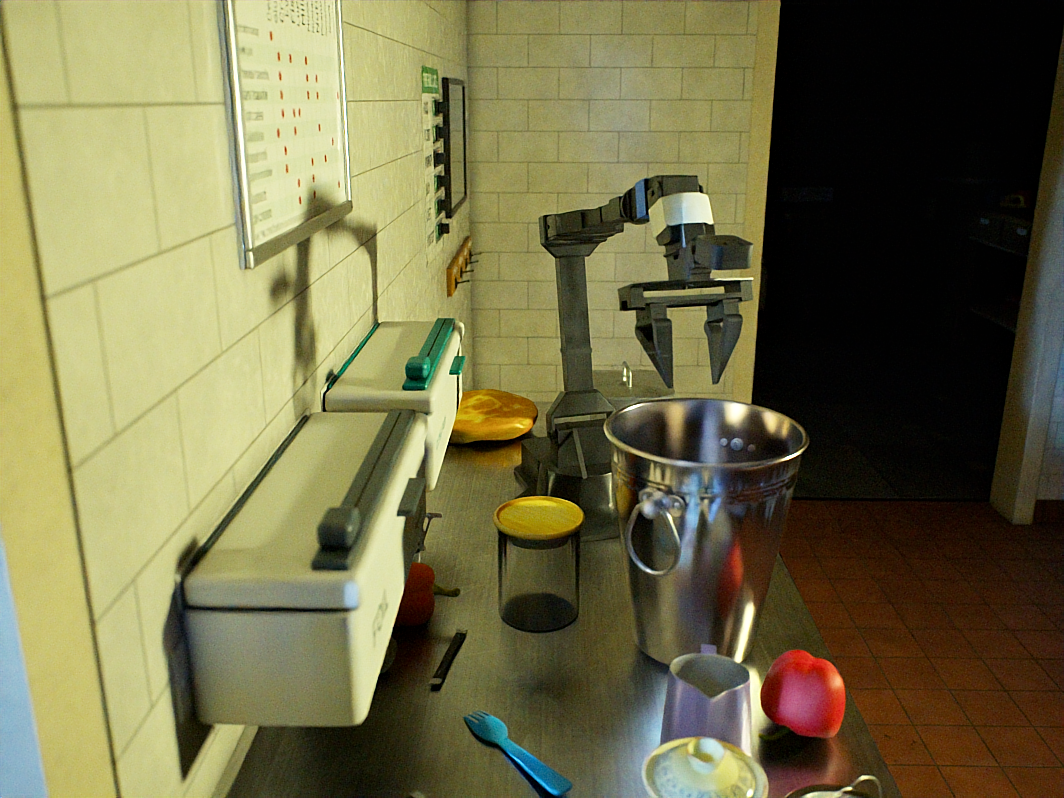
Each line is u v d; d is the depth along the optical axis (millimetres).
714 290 3240
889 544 3317
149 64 638
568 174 3135
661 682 1018
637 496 973
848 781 871
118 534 597
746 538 958
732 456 1114
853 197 6692
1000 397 4939
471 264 3229
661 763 773
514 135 3101
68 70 531
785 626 1127
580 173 3133
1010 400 3500
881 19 6230
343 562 699
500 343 3308
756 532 960
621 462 984
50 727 523
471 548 1319
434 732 937
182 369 699
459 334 1421
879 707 2428
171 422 680
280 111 929
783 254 6820
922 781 2165
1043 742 2298
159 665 662
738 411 1102
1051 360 3294
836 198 6696
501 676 1028
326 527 708
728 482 925
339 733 935
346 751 909
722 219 3169
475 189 3155
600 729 942
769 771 884
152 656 650
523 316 3278
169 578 678
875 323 6562
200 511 738
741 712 837
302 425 1014
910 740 2304
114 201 588
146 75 633
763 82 3042
